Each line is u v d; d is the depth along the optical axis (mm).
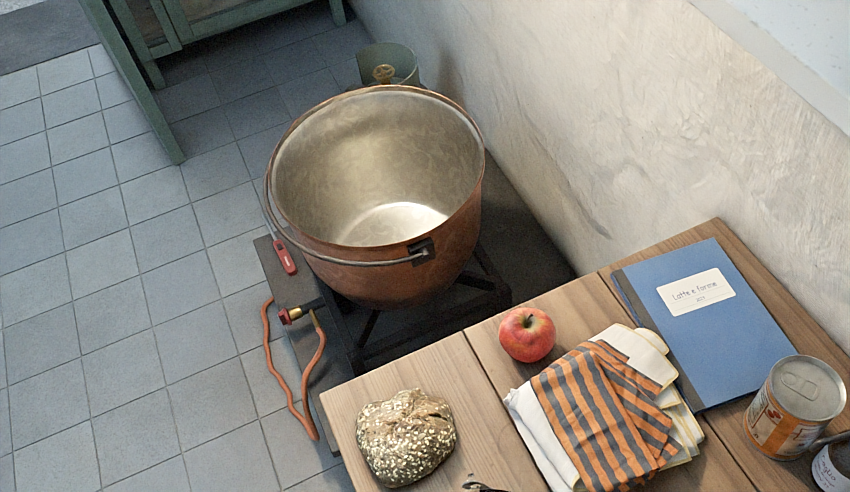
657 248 981
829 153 774
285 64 2654
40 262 2195
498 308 1567
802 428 729
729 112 904
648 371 844
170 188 2331
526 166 1671
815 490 776
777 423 746
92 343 2002
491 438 844
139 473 1766
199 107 2556
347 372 1539
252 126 2470
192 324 2008
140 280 2118
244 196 2279
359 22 2765
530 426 814
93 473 1773
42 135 2545
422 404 847
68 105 2630
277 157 1373
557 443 796
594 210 1406
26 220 2306
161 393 1889
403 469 801
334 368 1547
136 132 2508
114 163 2429
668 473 801
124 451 1801
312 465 1734
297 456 1751
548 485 808
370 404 860
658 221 1184
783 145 836
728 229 989
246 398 1857
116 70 2730
